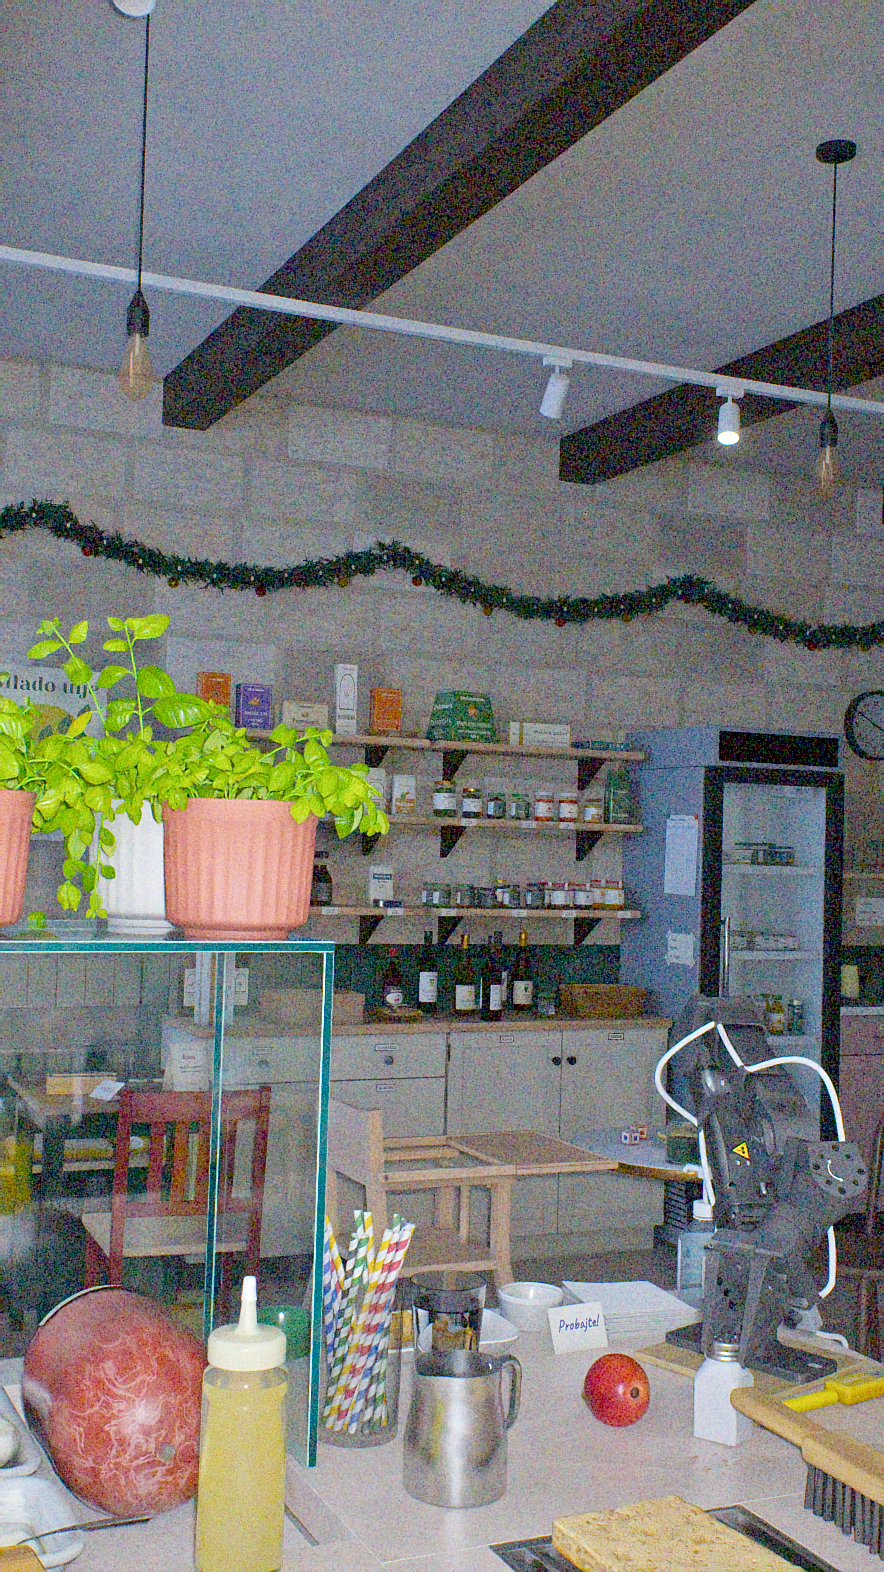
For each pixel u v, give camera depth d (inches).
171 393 220.72
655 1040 235.83
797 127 142.67
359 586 237.01
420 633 240.86
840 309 189.15
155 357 215.85
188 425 224.40
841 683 273.17
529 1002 241.21
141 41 130.95
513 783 246.61
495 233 168.80
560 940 249.49
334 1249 63.53
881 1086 250.54
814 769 239.89
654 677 257.76
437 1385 56.07
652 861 245.58
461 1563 51.43
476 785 244.12
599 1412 63.13
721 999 76.06
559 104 124.90
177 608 225.40
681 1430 63.76
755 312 190.93
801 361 196.23
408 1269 138.22
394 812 229.96
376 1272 61.21
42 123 146.51
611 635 254.63
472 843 243.60
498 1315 75.45
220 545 228.30
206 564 224.33
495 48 130.18
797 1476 59.51
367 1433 62.35
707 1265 65.08
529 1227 226.51
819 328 193.35
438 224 149.40
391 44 130.05
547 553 250.24
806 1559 52.81
